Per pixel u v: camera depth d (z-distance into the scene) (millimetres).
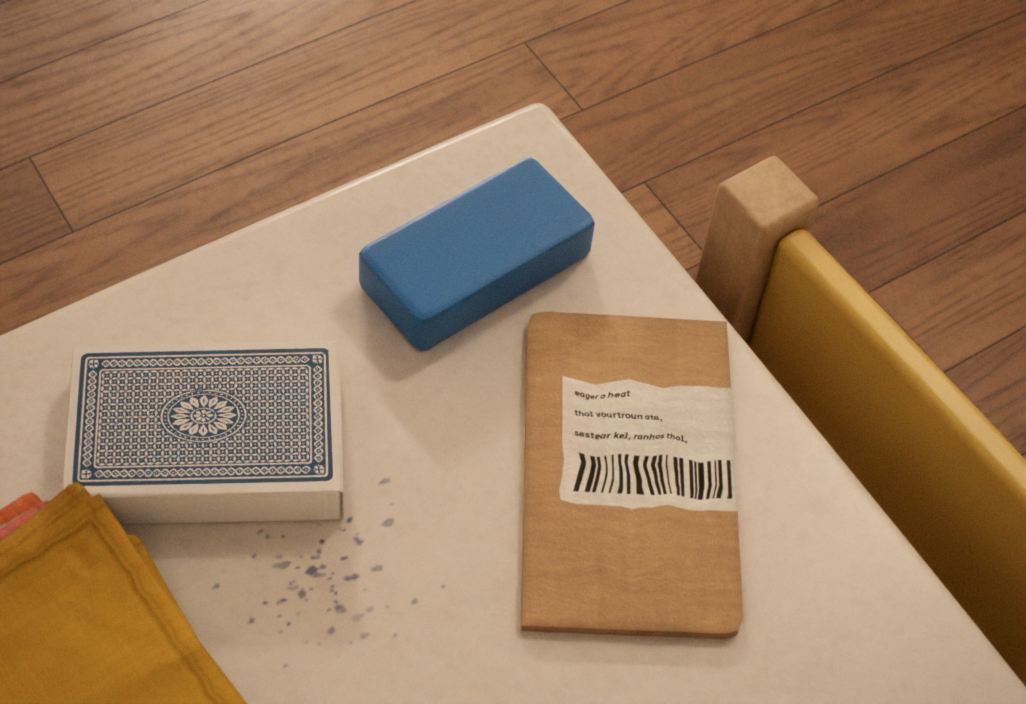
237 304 654
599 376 640
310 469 594
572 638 585
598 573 595
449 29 1439
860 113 1413
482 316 654
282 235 673
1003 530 629
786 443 633
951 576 672
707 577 596
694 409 634
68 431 596
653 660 582
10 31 1414
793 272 672
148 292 655
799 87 1425
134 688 552
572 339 648
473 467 620
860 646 589
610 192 694
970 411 630
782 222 666
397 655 578
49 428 619
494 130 709
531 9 1457
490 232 653
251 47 1416
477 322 655
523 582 591
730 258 690
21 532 580
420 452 622
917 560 609
